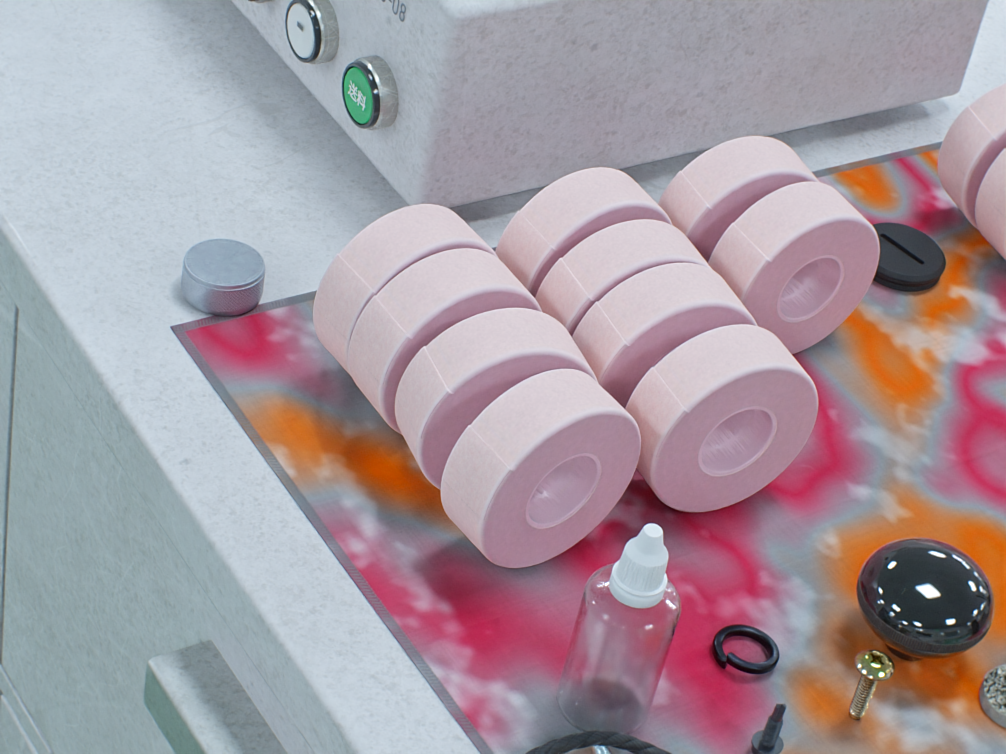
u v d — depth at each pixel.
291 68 1.066
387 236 0.892
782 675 0.852
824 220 0.945
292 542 0.861
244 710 0.865
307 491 0.881
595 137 1.030
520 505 0.841
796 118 1.095
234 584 0.848
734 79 1.055
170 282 0.958
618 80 1.015
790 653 0.860
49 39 1.072
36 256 0.956
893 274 1.032
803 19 1.054
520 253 0.931
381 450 0.904
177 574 0.901
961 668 0.869
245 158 1.029
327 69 1.037
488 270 0.885
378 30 0.993
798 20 1.053
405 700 0.814
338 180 1.028
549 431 0.826
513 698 0.822
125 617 0.959
